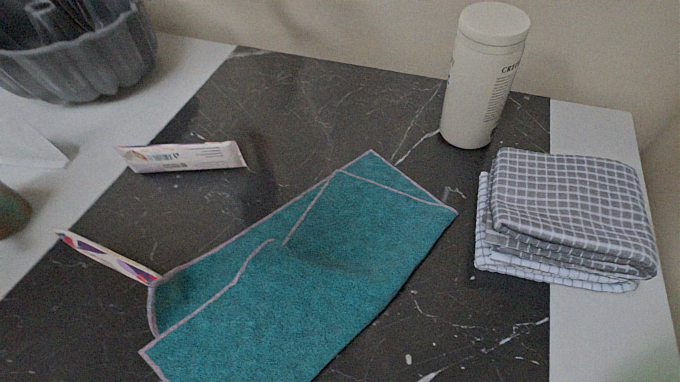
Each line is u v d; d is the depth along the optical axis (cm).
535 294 38.2
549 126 53.4
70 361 33.6
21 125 43.9
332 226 41.5
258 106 54.5
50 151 46.1
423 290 38.2
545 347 35.1
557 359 34.9
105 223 42.2
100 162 48.0
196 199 44.4
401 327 36.0
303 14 59.5
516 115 54.6
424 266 39.8
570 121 54.7
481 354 34.6
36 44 59.2
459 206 44.6
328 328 34.7
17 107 53.5
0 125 43.1
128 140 50.4
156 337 33.6
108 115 53.1
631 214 35.8
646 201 46.2
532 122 53.8
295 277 36.2
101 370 33.2
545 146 50.9
